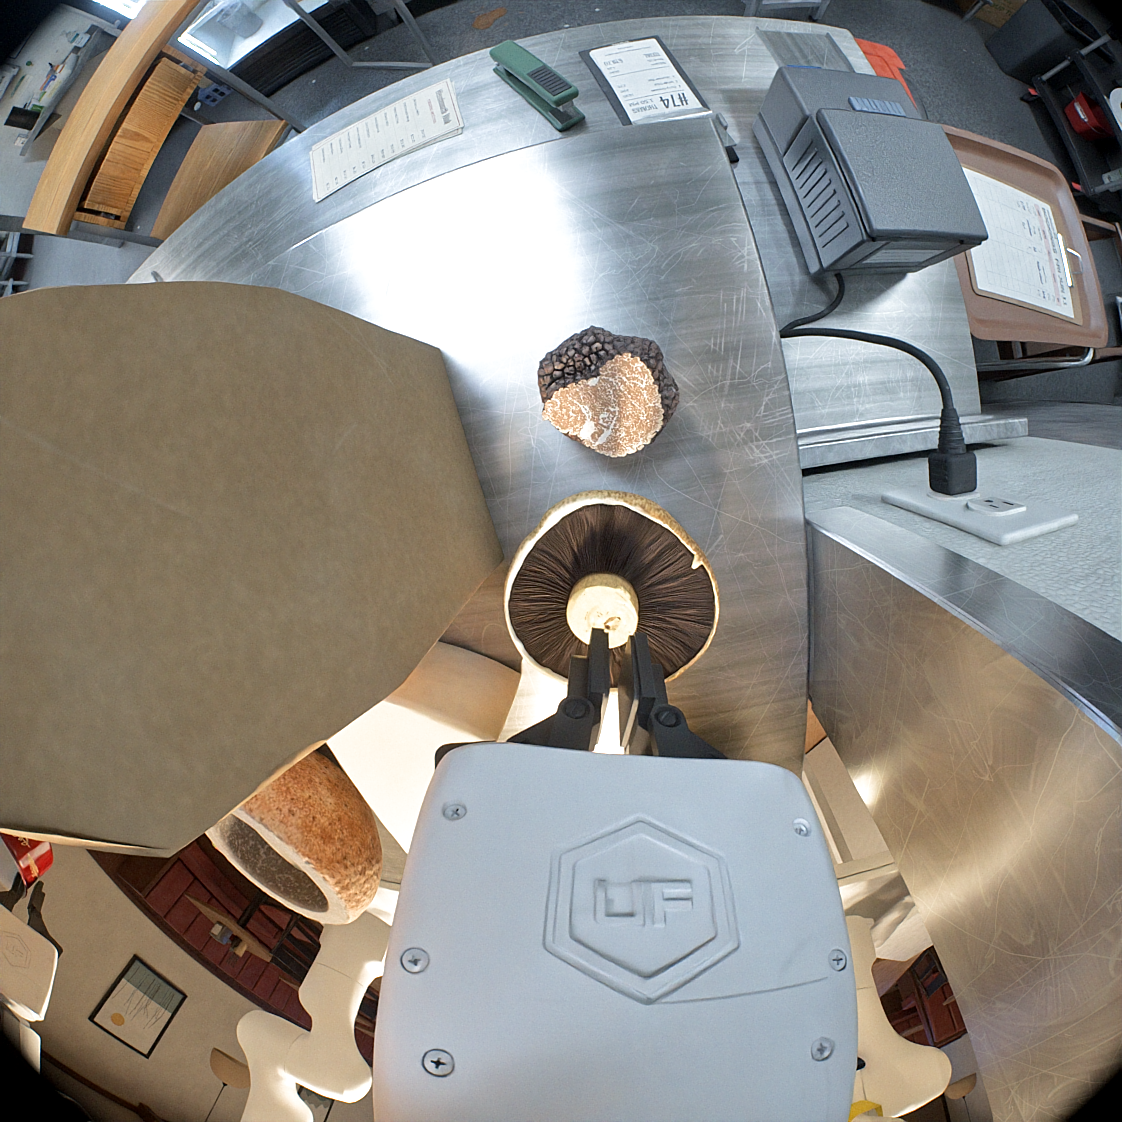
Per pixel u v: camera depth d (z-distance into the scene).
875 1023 0.266
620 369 0.163
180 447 0.066
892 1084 0.153
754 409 0.205
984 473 0.245
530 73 0.269
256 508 0.088
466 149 0.345
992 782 0.076
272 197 0.367
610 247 0.189
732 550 0.227
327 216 0.375
